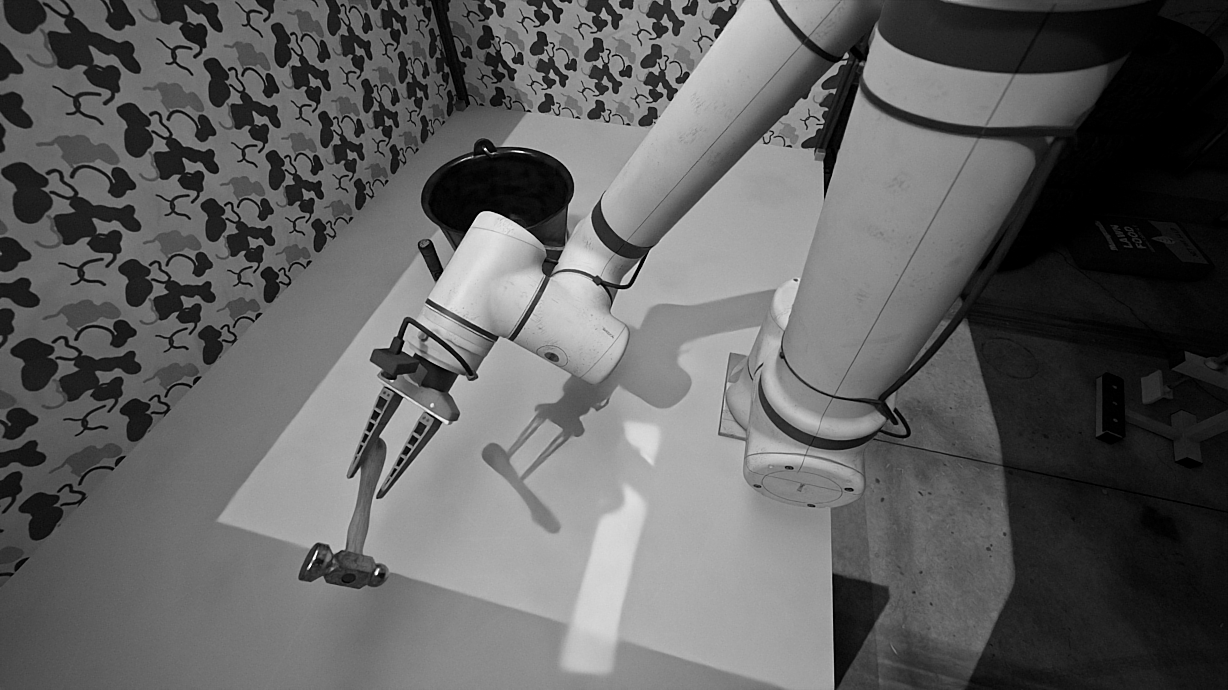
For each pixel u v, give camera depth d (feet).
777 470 1.964
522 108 5.393
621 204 1.847
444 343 1.679
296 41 3.342
